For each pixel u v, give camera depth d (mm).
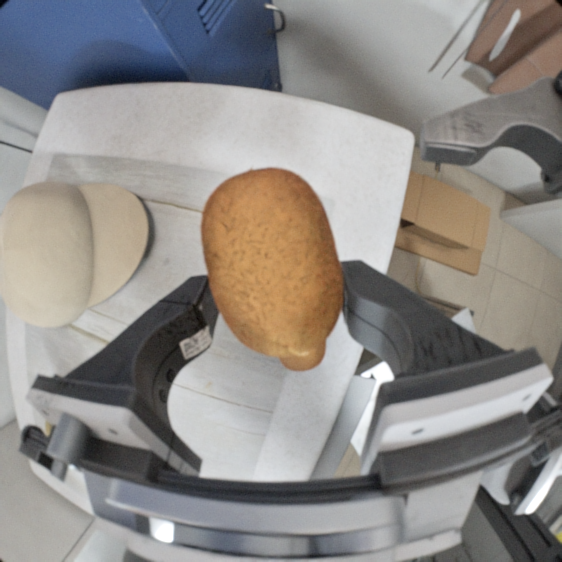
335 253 98
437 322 74
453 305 719
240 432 305
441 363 61
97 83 316
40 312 227
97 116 285
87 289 276
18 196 199
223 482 53
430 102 719
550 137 56
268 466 311
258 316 90
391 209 280
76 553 240
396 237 1079
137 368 77
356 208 282
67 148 290
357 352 296
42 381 58
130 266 277
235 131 281
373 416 56
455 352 63
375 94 802
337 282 97
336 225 285
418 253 1080
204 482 53
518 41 267
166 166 284
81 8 124
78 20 143
